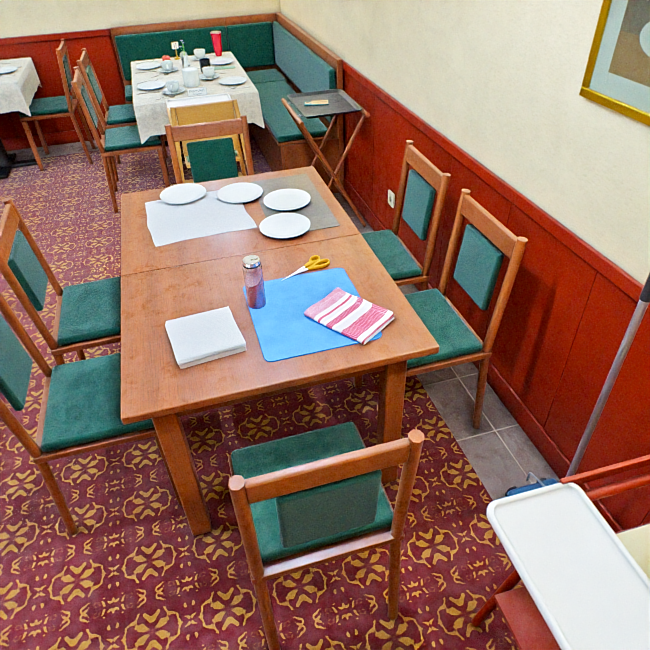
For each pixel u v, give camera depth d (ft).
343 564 6.077
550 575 3.385
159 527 6.509
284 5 15.592
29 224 12.661
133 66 13.883
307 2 13.328
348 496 3.946
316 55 12.657
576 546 3.525
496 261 6.109
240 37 16.012
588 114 5.163
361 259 6.400
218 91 11.907
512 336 7.296
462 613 5.629
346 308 5.599
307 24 13.719
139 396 4.783
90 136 16.066
